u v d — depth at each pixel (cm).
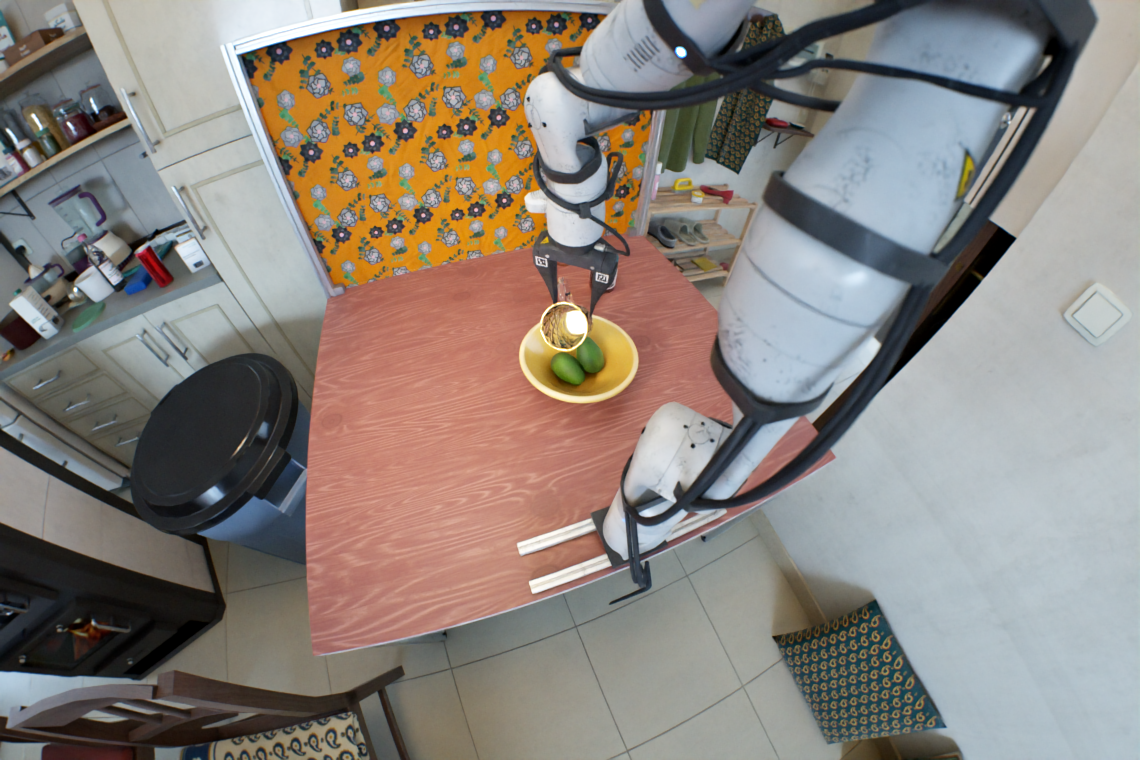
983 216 9.1
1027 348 37.4
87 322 70.0
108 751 34.4
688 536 58.4
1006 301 39.5
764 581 114.3
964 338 48.7
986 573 46.6
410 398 76.1
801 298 14.6
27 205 62.4
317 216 81.9
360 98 65.0
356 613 48.3
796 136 183.3
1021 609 38.2
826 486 92.1
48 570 41.1
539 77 25.7
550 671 97.6
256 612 99.4
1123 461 23.0
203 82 49.8
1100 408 26.4
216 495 60.9
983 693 42.7
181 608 79.4
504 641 103.3
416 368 81.5
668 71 17.9
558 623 107.7
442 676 94.8
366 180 80.4
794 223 13.5
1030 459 38.6
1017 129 33.0
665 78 18.8
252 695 37.1
